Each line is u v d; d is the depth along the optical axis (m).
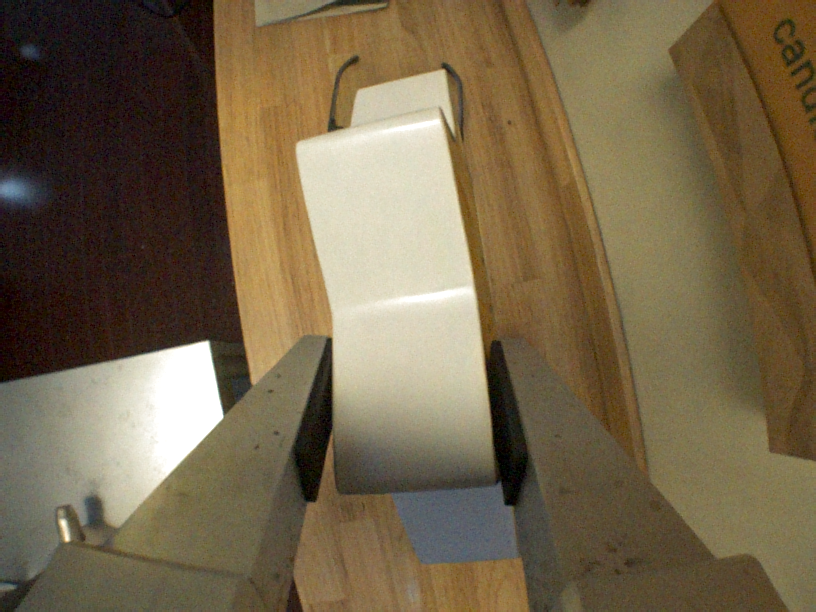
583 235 0.462
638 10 0.303
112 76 1.402
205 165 1.387
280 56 0.499
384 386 0.082
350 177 0.082
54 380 0.416
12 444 0.401
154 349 1.301
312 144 0.081
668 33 0.280
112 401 0.420
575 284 0.490
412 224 0.084
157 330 1.309
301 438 0.070
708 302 0.308
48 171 1.339
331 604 0.425
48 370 1.258
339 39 0.507
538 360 0.088
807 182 0.162
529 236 0.493
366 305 0.091
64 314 1.287
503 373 0.085
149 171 1.369
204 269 1.345
